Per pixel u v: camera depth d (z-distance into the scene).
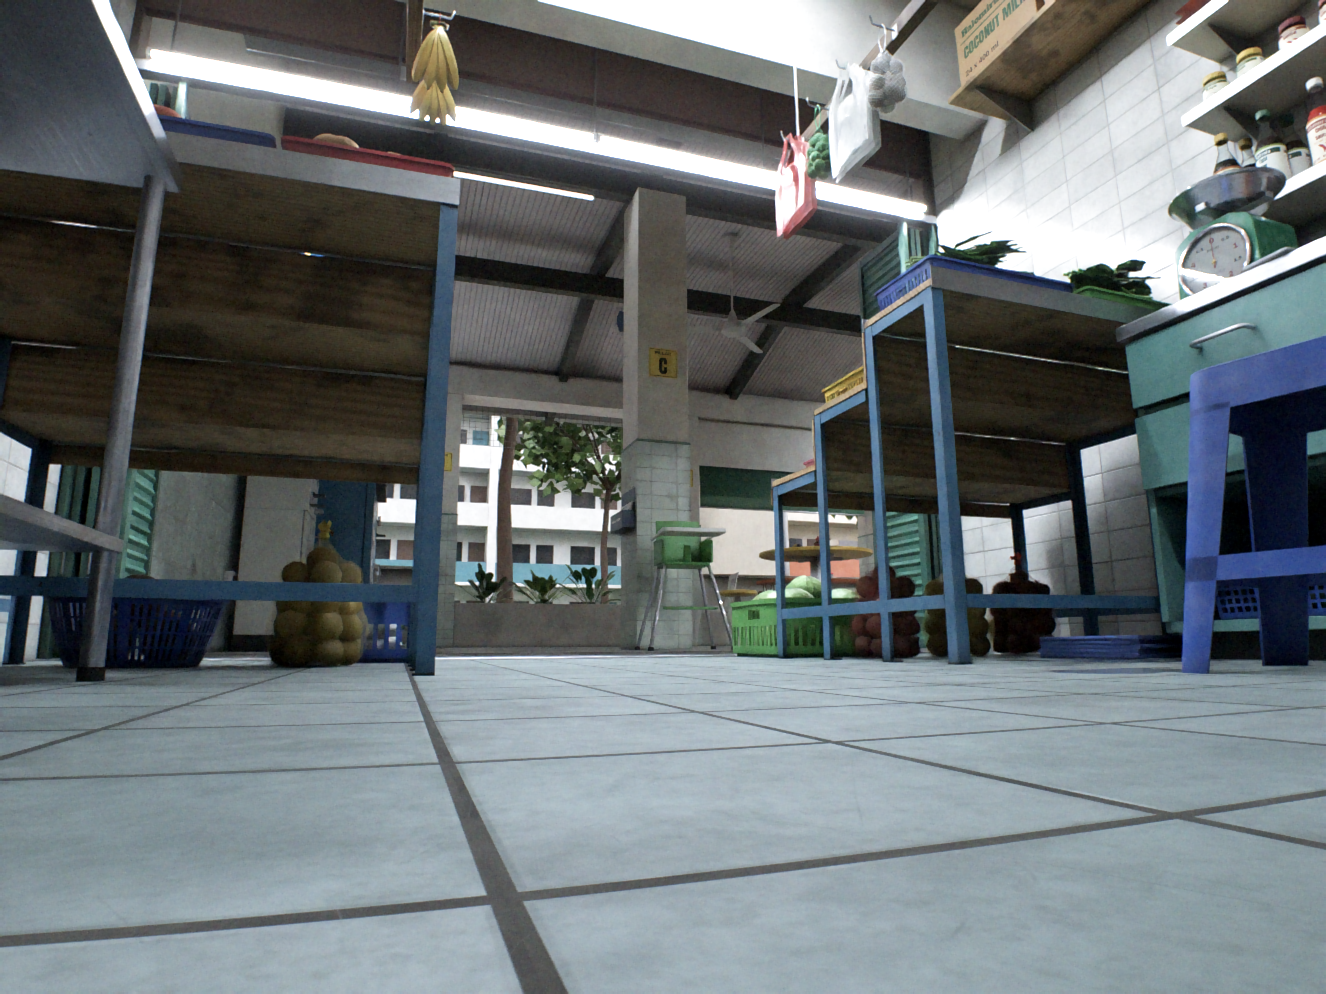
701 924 0.148
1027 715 0.540
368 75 2.964
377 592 1.274
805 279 8.507
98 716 0.552
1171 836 0.205
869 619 2.213
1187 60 2.349
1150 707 0.580
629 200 6.226
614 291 8.008
